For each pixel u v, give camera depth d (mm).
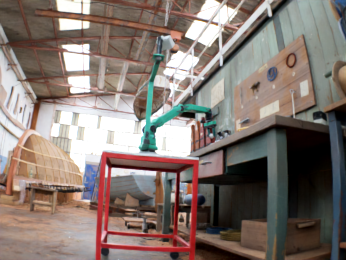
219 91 3432
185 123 17239
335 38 1554
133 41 10471
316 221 1235
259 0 7550
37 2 7058
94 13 8370
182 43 10638
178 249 1393
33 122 13873
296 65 1957
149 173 15448
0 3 6480
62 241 2052
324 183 1542
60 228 2765
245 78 2820
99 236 1330
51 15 4353
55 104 14783
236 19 8748
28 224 2576
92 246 2062
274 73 2242
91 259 1612
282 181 1051
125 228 3626
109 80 14202
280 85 2154
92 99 15779
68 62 11382
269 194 1074
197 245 2502
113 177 6126
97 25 9121
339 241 740
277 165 1063
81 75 12518
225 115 3205
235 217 2611
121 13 8692
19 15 7339
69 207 6492
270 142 1129
